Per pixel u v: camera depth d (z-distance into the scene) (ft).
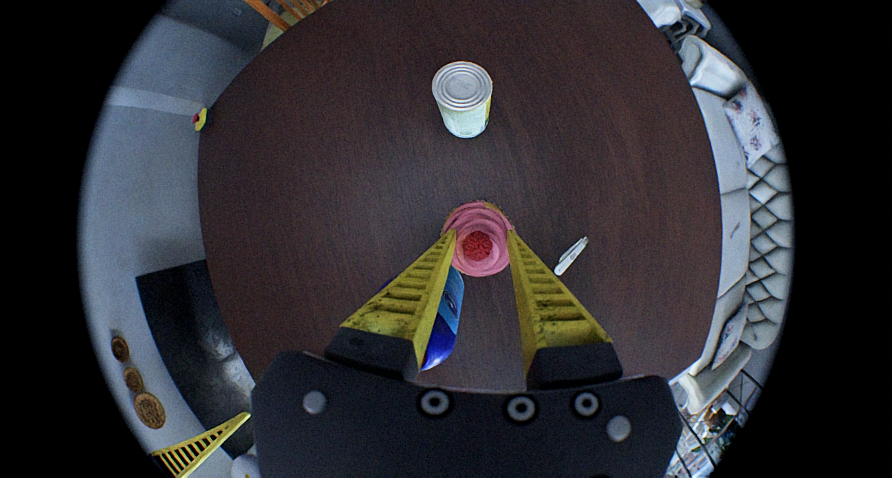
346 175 1.218
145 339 0.922
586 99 0.911
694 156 0.746
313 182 1.267
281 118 1.266
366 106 1.144
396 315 0.243
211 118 1.470
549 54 0.904
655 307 0.959
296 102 1.227
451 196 1.130
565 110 0.951
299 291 1.401
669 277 0.916
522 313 0.272
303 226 1.320
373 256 1.249
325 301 1.362
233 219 1.490
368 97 1.134
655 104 0.783
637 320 0.999
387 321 0.241
